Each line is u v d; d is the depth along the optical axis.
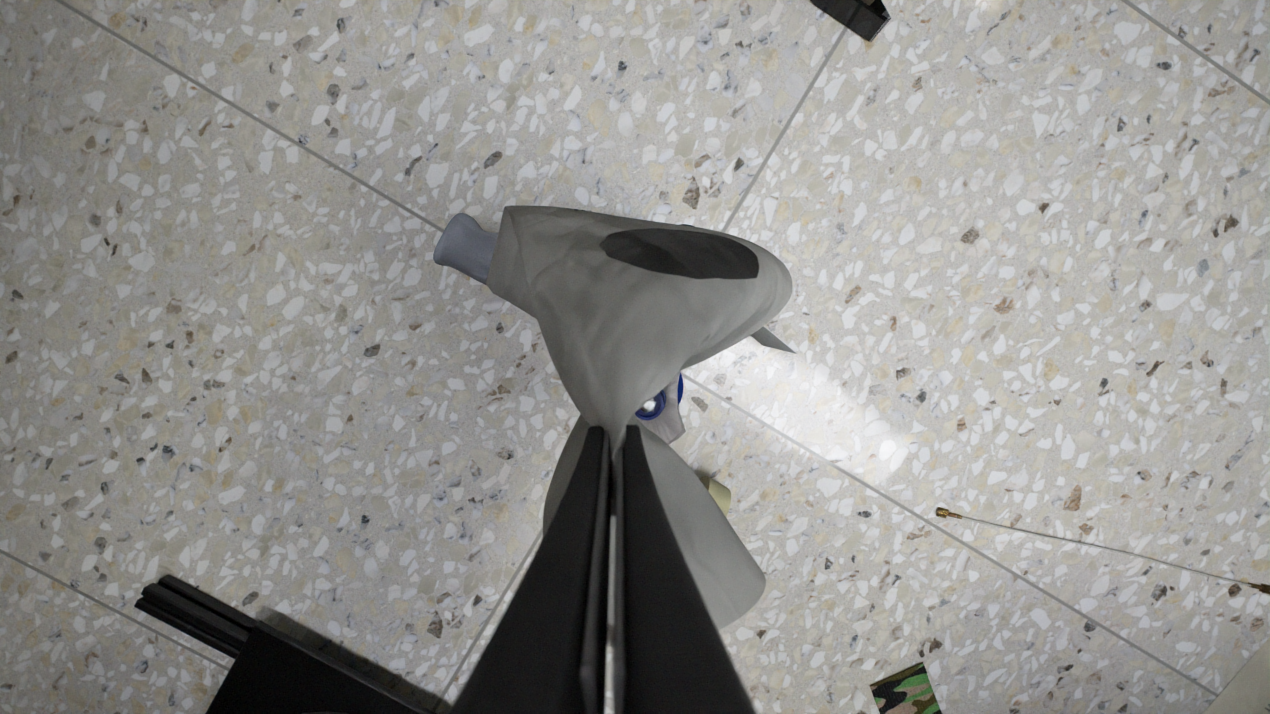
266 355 0.367
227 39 0.344
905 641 0.396
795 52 0.349
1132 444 0.381
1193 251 0.367
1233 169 0.361
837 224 0.362
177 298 0.362
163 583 0.375
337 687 0.367
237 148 0.351
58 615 0.386
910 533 0.387
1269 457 0.384
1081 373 0.375
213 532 0.380
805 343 0.370
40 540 0.379
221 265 0.360
